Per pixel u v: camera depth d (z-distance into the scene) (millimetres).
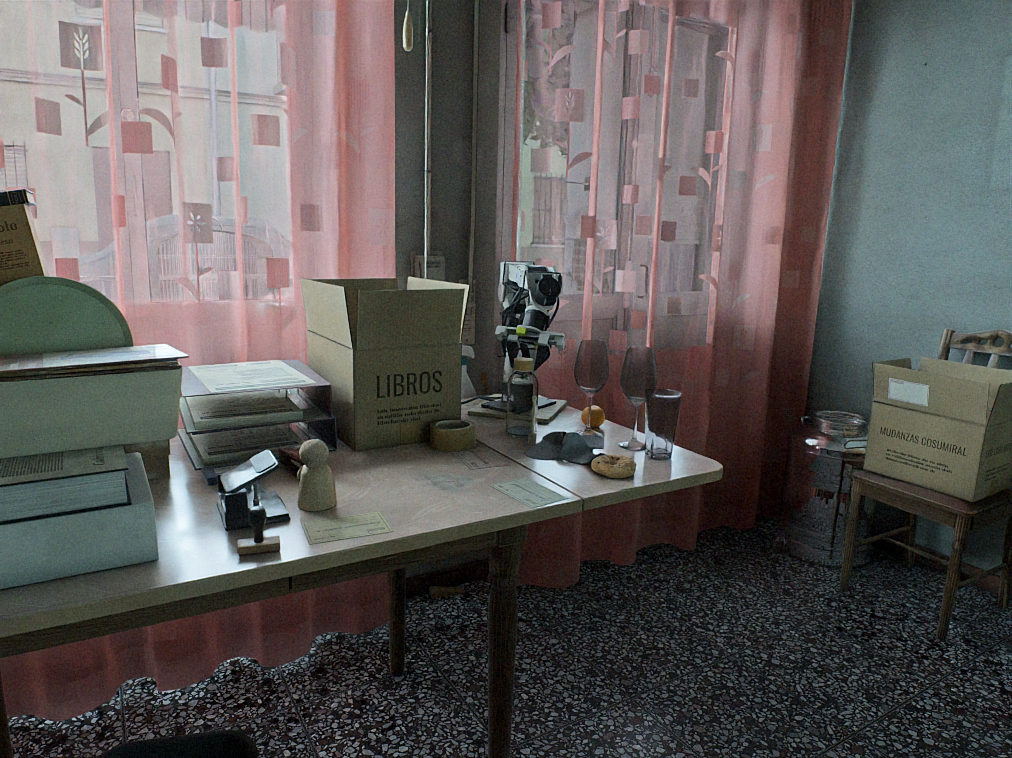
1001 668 1957
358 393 1440
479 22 2068
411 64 1985
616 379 2384
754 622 2202
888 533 2484
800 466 2621
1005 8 2217
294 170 1718
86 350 1094
